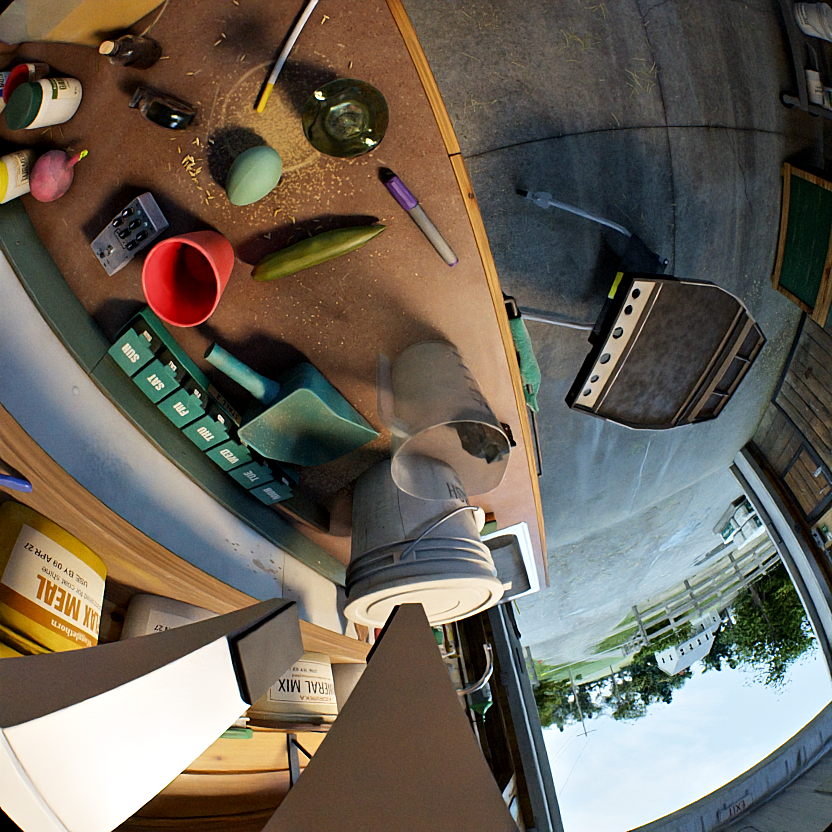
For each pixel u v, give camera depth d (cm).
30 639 9.6
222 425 50.3
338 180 35.5
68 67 11.8
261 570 65.2
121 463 40.7
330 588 88.5
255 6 17.6
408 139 33.3
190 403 46.4
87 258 32.3
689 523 414.9
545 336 163.8
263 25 19.8
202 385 48.7
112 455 39.3
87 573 18.2
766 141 86.5
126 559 21.0
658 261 128.9
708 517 427.5
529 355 64.9
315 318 47.6
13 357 23.5
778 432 239.1
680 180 110.8
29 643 9.2
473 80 85.3
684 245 134.1
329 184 35.7
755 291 155.0
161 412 51.3
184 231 35.1
